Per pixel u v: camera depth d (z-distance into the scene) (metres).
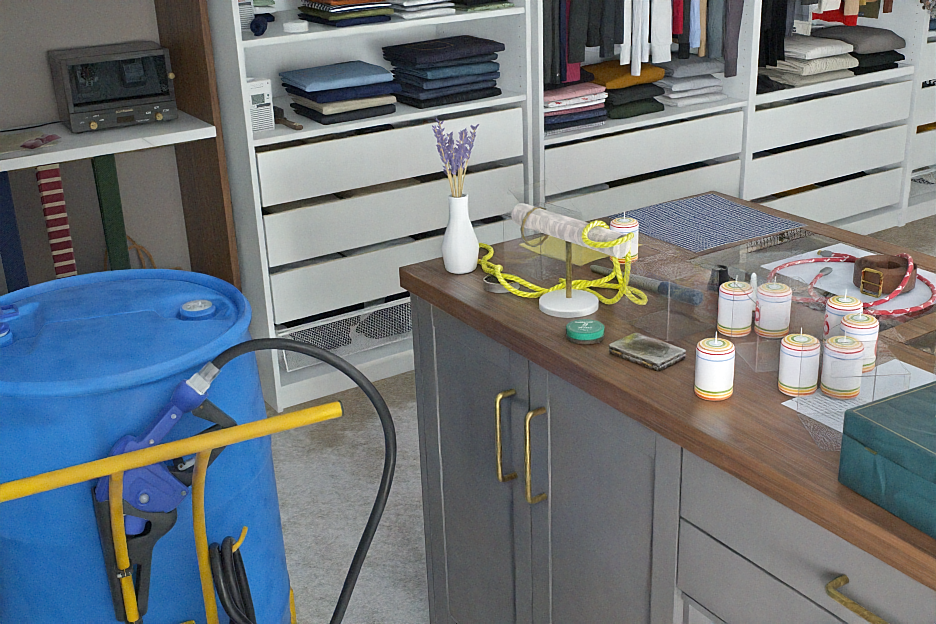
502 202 3.768
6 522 1.746
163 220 3.702
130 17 3.447
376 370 3.699
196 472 1.586
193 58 3.287
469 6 3.526
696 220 2.270
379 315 3.877
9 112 3.341
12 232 3.180
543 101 3.802
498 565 2.063
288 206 3.422
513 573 2.021
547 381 1.763
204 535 1.714
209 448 1.493
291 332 3.481
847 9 4.441
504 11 3.537
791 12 4.407
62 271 3.291
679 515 1.561
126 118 3.277
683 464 1.521
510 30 3.669
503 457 1.951
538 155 3.785
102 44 3.426
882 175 4.834
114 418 1.681
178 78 3.446
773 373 1.600
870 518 1.249
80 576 1.755
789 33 4.440
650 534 1.633
